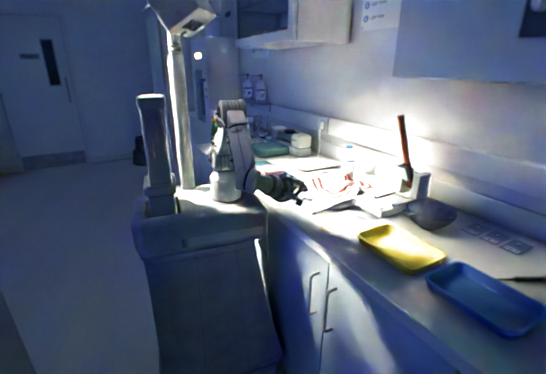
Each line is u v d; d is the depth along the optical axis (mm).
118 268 2222
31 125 4117
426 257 830
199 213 993
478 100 1017
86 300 1911
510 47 688
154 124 889
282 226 1135
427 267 774
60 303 1882
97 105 4396
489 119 997
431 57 860
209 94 2604
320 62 1710
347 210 1111
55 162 4390
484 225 1004
